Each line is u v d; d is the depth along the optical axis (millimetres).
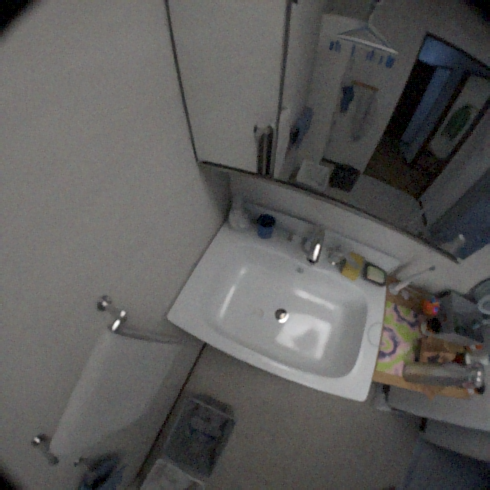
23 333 143
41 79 78
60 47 72
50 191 153
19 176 107
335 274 646
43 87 85
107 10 80
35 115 95
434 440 606
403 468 632
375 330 534
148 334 428
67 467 178
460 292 524
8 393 102
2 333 110
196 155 426
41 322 174
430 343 515
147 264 411
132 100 203
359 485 631
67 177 169
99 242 261
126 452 487
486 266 365
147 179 316
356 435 866
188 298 597
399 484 556
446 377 293
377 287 615
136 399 383
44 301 178
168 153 336
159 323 550
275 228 748
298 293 762
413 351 510
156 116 262
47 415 166
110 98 170
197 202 526
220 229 744
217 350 1233
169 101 268
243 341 633
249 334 674
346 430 897
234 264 775
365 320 561
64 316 217
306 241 718
